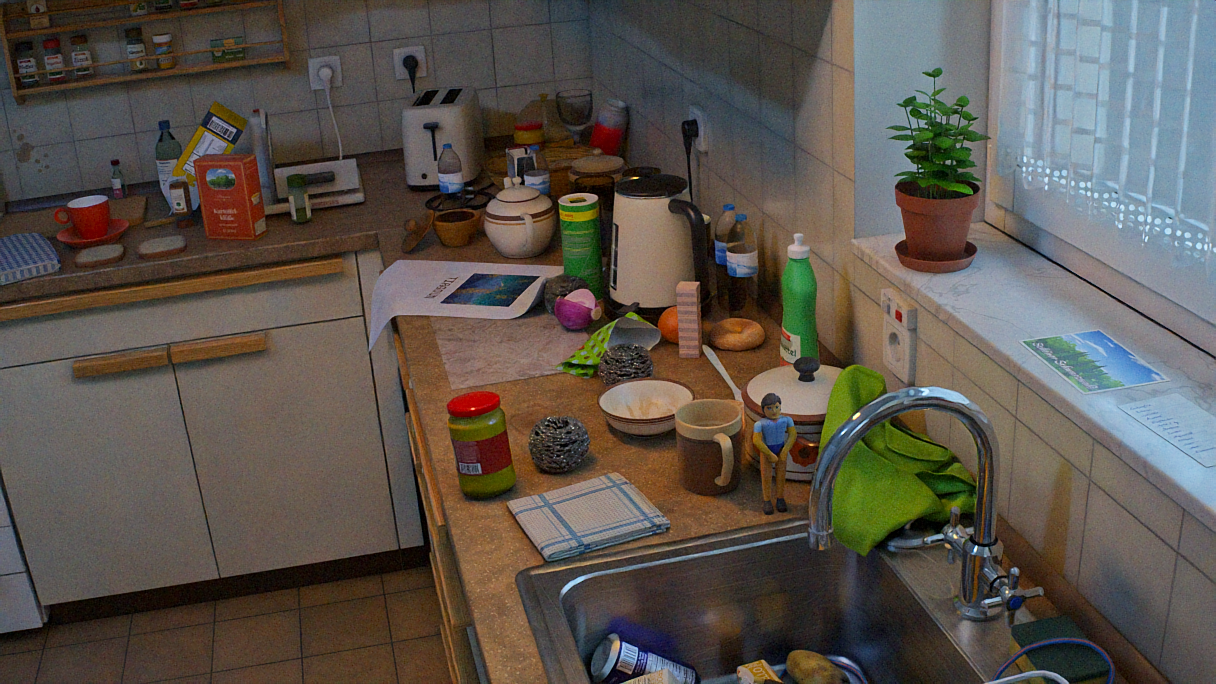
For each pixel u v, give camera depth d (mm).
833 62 1743
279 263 2648
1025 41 1544
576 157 2947
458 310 2197
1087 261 1562
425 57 3140
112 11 2919
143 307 2610
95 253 2603
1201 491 1085
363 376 2790
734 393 1829
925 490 1478
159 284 2574
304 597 2975
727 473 1531
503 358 1998
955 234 1610
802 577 1493
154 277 2574
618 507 1534
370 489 2893
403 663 2722
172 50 2954
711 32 2255
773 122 2017
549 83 3256
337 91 3127
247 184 2603
